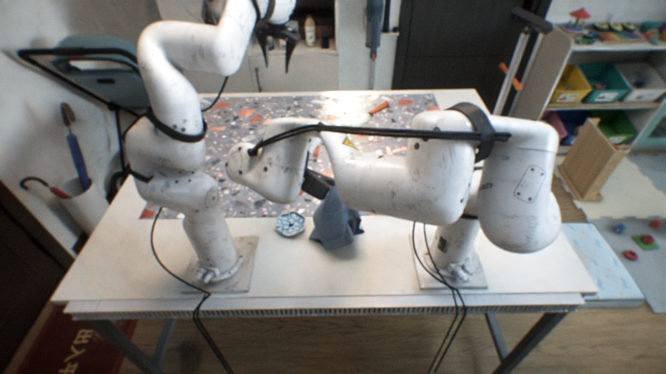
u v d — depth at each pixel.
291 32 1.038
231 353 1.561
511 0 2.112
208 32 0.601
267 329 1.638
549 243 0.451
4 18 1.539
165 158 0.671
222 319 1.676
